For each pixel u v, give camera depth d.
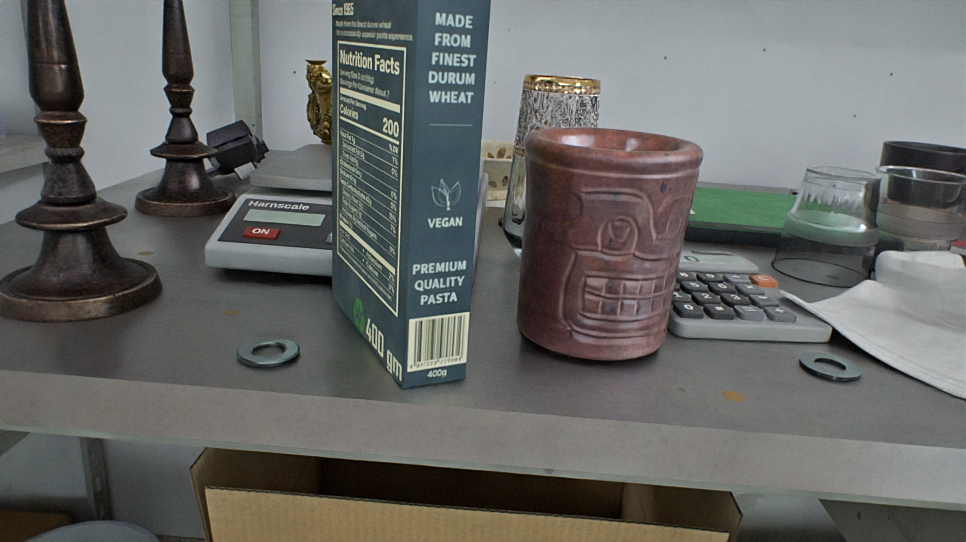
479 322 0.431
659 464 0.334
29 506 1.247
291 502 0.577
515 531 0.578
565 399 0.344
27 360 0.344
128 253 0.512
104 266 0.415
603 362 0.388
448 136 0.310
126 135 1.024
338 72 0.396
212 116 1.009
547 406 0.336
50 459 1.213
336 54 0.397
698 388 0.365
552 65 0.965
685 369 0.386
